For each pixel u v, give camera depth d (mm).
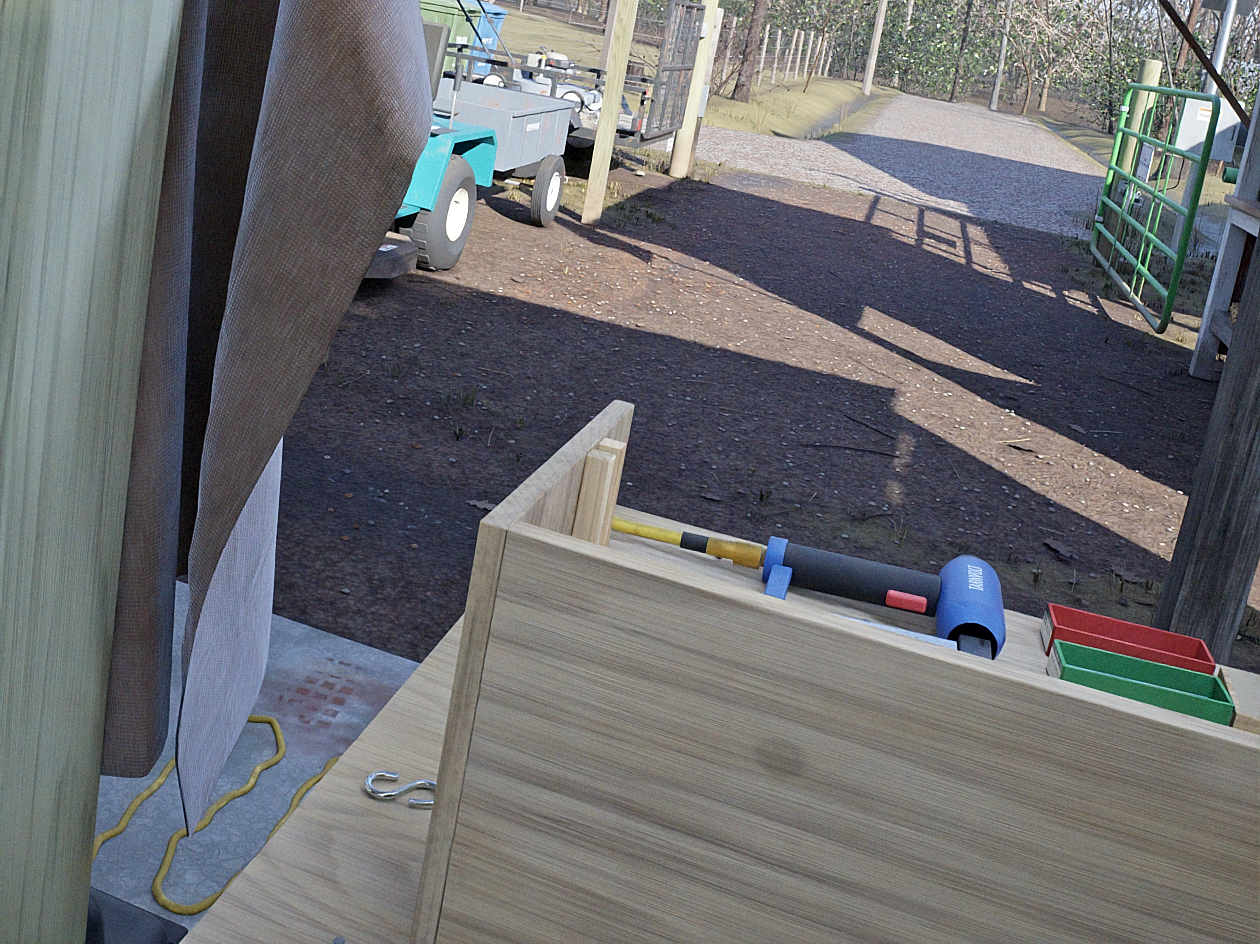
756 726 483
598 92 9526
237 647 655
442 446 3574
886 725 466
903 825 468
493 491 3305
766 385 4712
